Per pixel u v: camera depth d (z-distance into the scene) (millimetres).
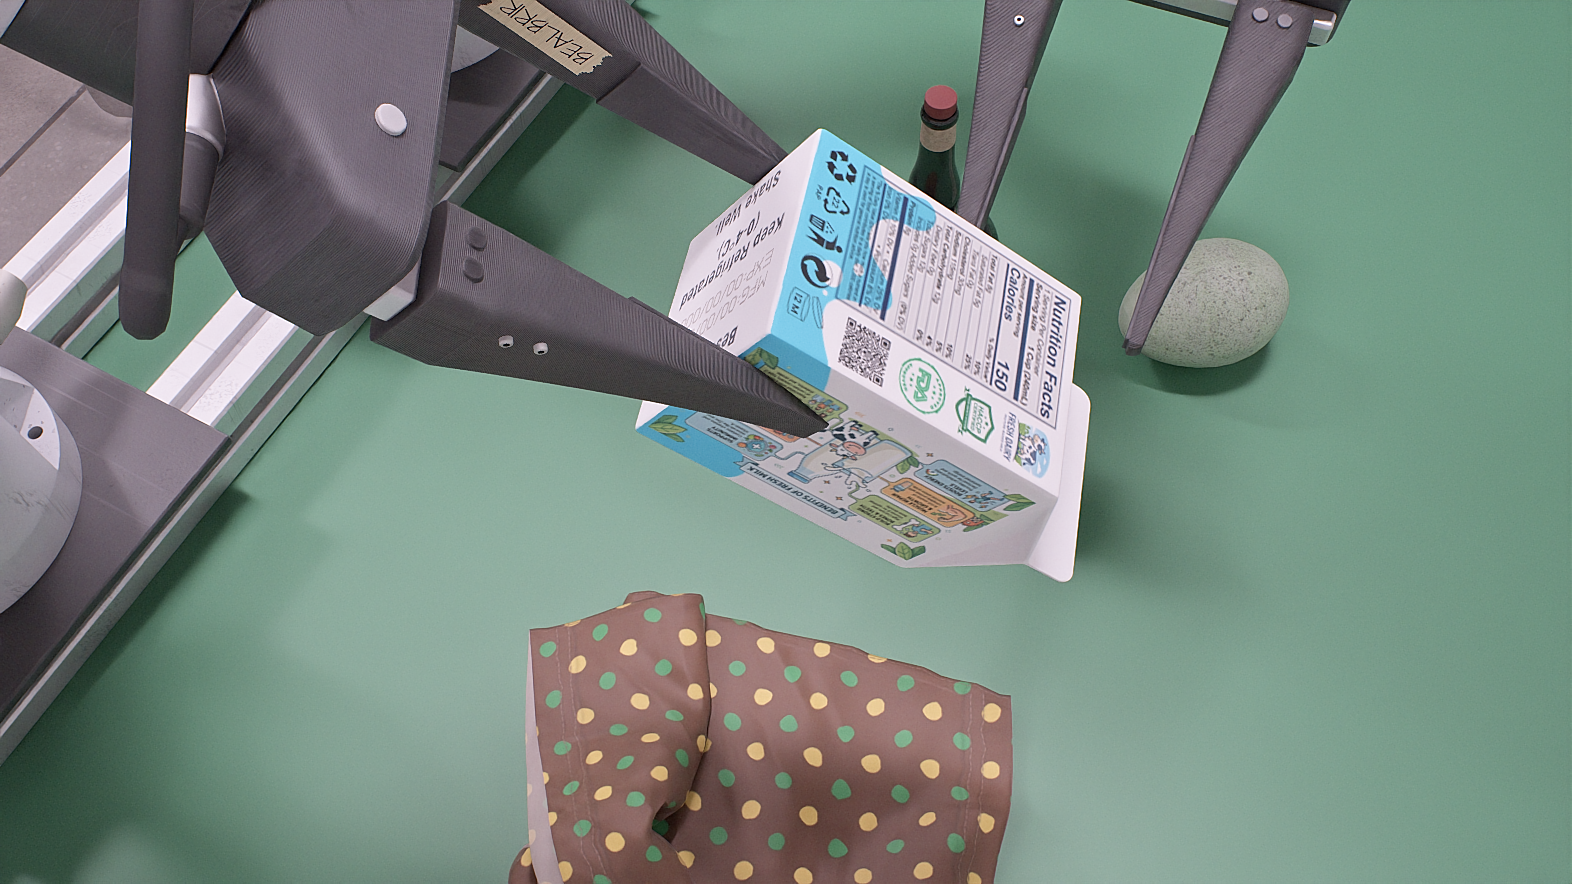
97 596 570
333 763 579
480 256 251
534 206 733
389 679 598
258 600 618
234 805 570
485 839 562
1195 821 562
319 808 569
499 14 297
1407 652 598
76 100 1766
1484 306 692
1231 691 590
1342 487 640
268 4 228
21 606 567
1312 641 601
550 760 568
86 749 583
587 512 639
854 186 325
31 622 563
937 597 615
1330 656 597
